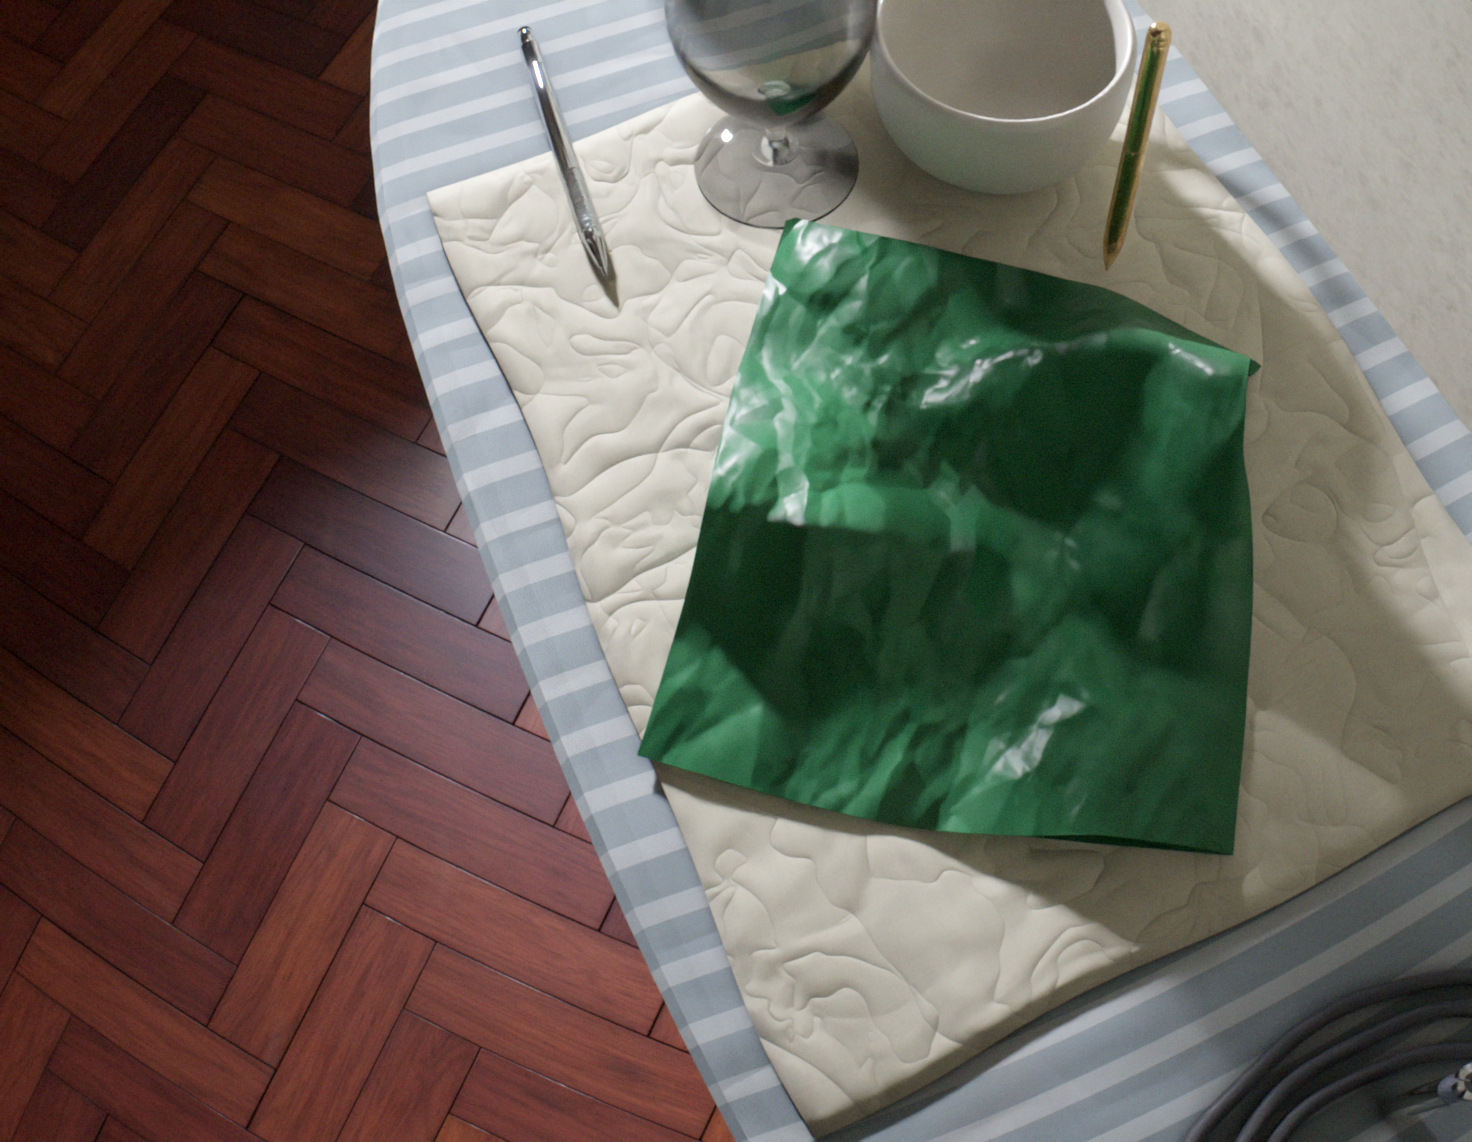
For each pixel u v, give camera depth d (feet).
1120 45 2.050
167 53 6.018
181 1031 3.249
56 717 3.924
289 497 4.652
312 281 5.284
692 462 1.771
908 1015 1.307
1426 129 1.981
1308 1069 1.252
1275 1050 1.271
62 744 3.861
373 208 5.546
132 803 3.772
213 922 3.545
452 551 4.589
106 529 4.453
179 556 4.431
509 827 3.941
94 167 5.549
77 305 5.080
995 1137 1.214
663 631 1.610
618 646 1.591
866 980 1.333
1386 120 2.061
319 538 4.559
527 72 2.162
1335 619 1.660
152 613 4.264
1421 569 1.706
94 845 3.636
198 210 5.457
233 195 5.525
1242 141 2.194
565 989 3.590
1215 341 1.937
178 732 3.983
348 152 5.726
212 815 3.804
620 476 1.748
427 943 3.632
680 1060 3.468
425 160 2.074
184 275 5.238
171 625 4.247
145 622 4.236
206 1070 3.173
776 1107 1.226
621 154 2.098
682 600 1.640
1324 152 2.225
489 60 2.215
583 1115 3.303
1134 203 2.091
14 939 3.317
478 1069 3.362
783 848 1.436
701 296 1.945
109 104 5.790
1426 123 1.978
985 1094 1.250
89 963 3.335
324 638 4.307
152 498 4.568
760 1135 1.203
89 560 4.358
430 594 4.470
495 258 1.958
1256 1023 1.310
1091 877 1.429
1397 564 1.711
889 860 1.436
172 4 6.223
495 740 4.141
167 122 5.751
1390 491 1.783
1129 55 1.990
